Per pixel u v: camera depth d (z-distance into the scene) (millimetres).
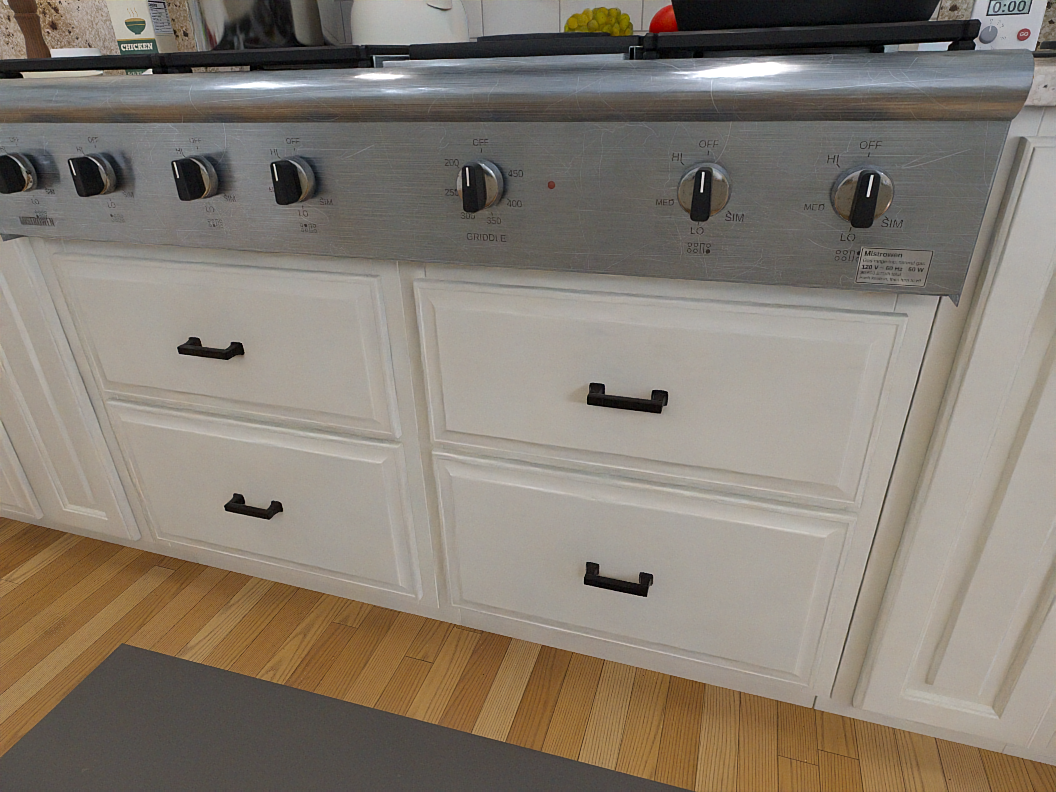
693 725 1031
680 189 614
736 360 732
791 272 635
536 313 785
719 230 638
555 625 1019
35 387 1149
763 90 556
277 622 1246
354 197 745
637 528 879
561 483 892
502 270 794
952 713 855
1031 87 502
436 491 970
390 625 1232
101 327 1027
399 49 787
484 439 898
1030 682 799
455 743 1005
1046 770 951
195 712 1066
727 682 1082
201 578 1360
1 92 811
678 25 712
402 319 871
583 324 770
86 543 1472
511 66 630
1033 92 535
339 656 1170
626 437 821
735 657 927
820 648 880
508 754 987
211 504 1141
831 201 586
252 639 1211
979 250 630
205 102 725
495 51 748
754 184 610
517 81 618
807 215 608
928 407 710
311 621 1246
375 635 1211
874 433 726
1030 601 763
